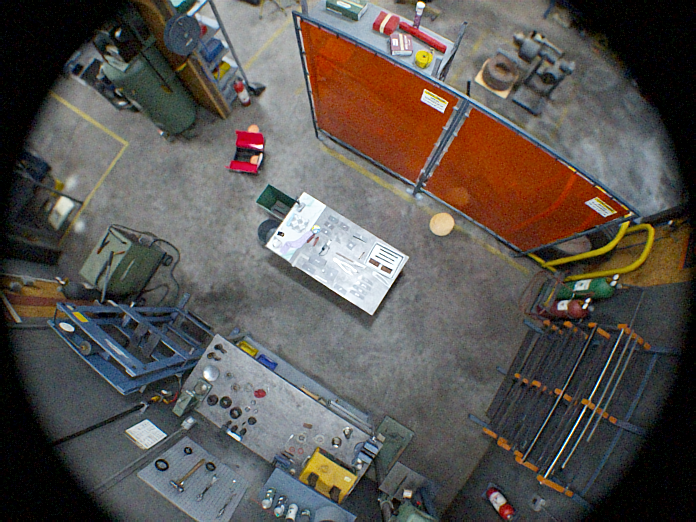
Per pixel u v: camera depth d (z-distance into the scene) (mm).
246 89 3802
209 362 2684
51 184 3715
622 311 2677
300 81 4021
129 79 2673
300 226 2844
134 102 3051
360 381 3501
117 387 1847
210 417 2618
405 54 2184
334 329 3581
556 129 3919
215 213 3777
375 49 2037
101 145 3930
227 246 3720
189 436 2247
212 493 1820
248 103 3933
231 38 4141
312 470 2435
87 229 3767
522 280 3645
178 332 3431
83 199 3824
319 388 3283
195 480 1837
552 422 2724
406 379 3501
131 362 1942
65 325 1811
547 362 3024
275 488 2071
